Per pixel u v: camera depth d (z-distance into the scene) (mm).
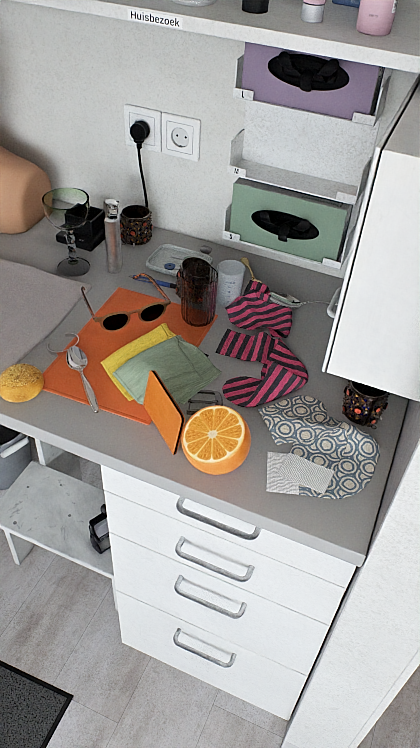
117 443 926
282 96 1028
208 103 1162
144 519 1065
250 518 860
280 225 1178
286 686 1270
